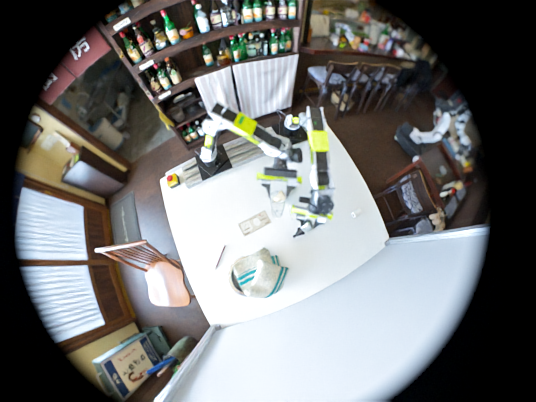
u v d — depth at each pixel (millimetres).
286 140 586
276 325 577
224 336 611
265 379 260
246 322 719
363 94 1534
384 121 1852
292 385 211
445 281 204
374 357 180
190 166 928
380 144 1750
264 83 1348
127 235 1699
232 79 1301
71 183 1132
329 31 1081
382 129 1813
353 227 808
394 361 138
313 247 805
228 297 774
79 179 1190
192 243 857
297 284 765
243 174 930
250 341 504
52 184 882
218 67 1021
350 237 797
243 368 333
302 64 1405
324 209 549
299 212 671
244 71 1137
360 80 1273
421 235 481
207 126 527
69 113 1140
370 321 305
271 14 646
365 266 699
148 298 1494
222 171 893
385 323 256
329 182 551
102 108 1520
